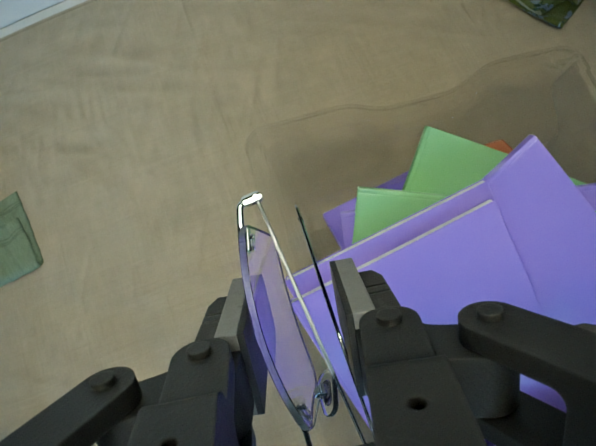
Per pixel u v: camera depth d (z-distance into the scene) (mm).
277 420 409
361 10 545
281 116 503
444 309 302
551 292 311
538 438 65
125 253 461
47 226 473
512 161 288
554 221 296
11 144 506
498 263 289
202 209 473
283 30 539
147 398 75
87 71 532
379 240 302
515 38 528
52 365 429
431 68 517
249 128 499
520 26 534
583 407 53
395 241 301
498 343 65
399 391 51
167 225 469
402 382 53
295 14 546
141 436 50
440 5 545
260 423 409
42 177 491
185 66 528
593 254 300
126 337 436
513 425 70
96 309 445
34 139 506
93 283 453
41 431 61
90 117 512
